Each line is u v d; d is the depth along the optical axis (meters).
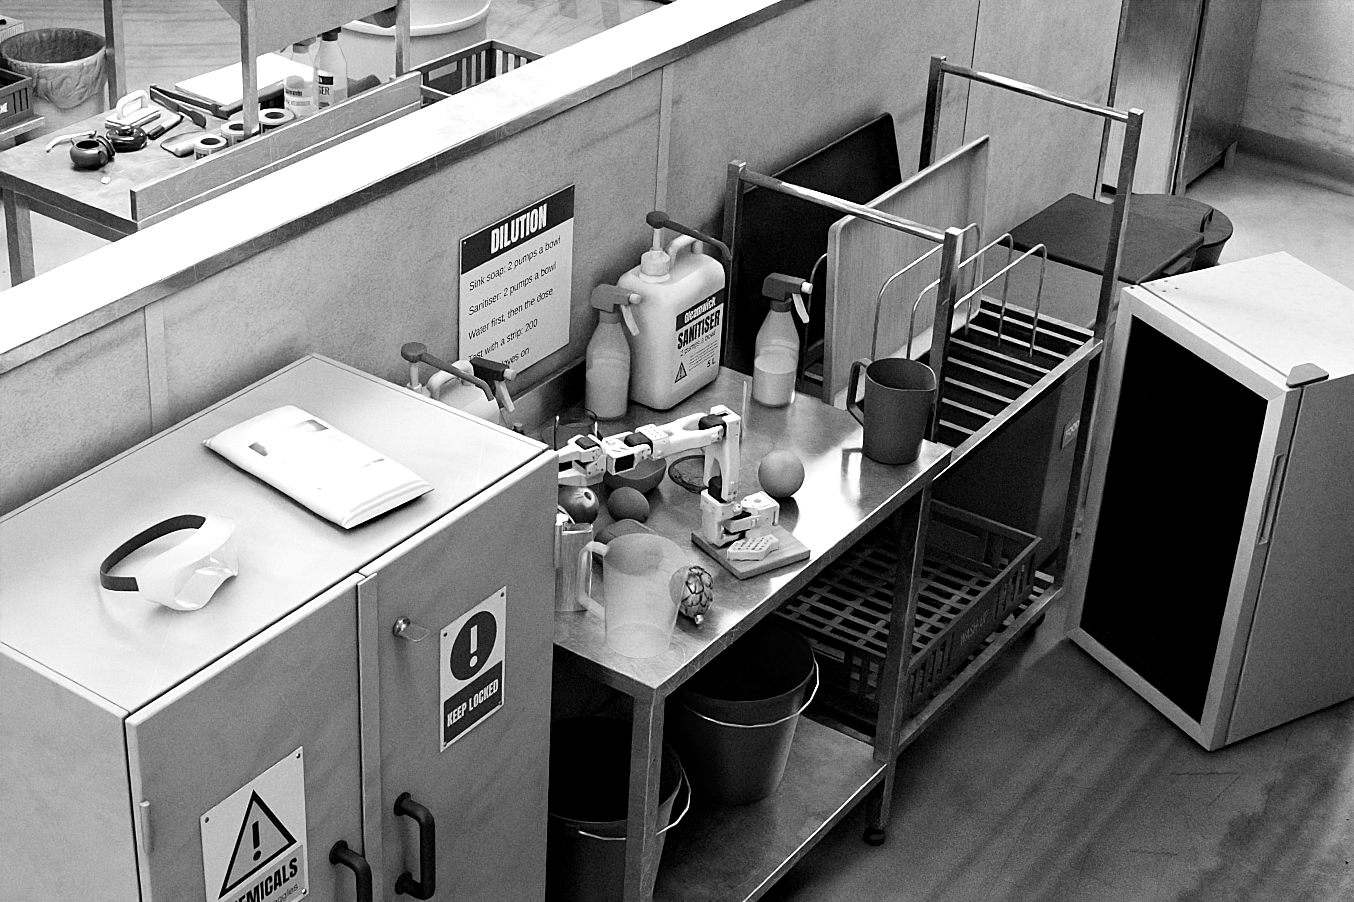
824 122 4.476
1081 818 4.440
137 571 2.794
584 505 3.610
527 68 3.779
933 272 4.544
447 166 3.494
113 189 4.742
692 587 3.418
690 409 4.014
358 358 3.466
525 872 3.421
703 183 4.161
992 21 4.979
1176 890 4.262
